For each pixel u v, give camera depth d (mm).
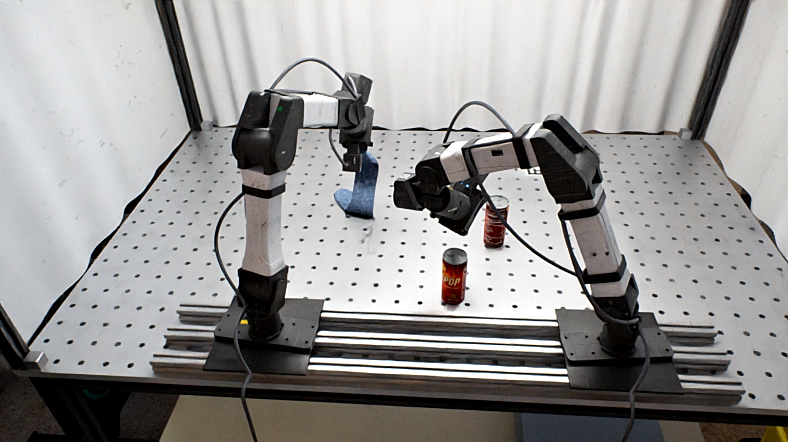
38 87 1184
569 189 895
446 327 1165
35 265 1201
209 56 1776
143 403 2090
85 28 1333
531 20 1634
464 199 1129
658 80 1722
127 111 1534
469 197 1158
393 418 1748
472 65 1745
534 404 1087
